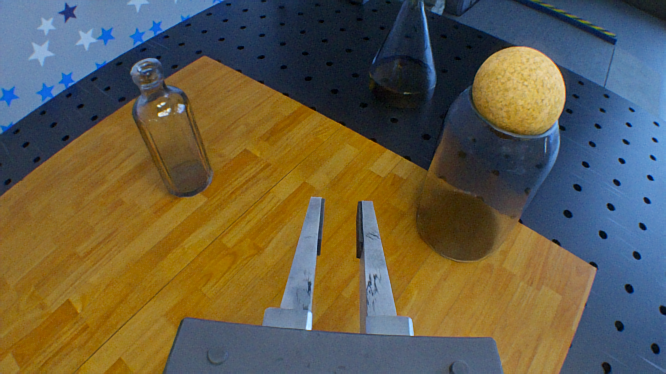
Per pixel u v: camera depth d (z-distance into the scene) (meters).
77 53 0.555
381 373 0.110
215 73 0.580
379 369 0.111
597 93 0.579
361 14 0.705
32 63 0.498
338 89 0.556
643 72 2.231
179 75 0.578
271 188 0.440
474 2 2.664
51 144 0.487
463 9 2.558
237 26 0.675
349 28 0.670
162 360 0.318
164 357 0.320
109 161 0.465
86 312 0.341
